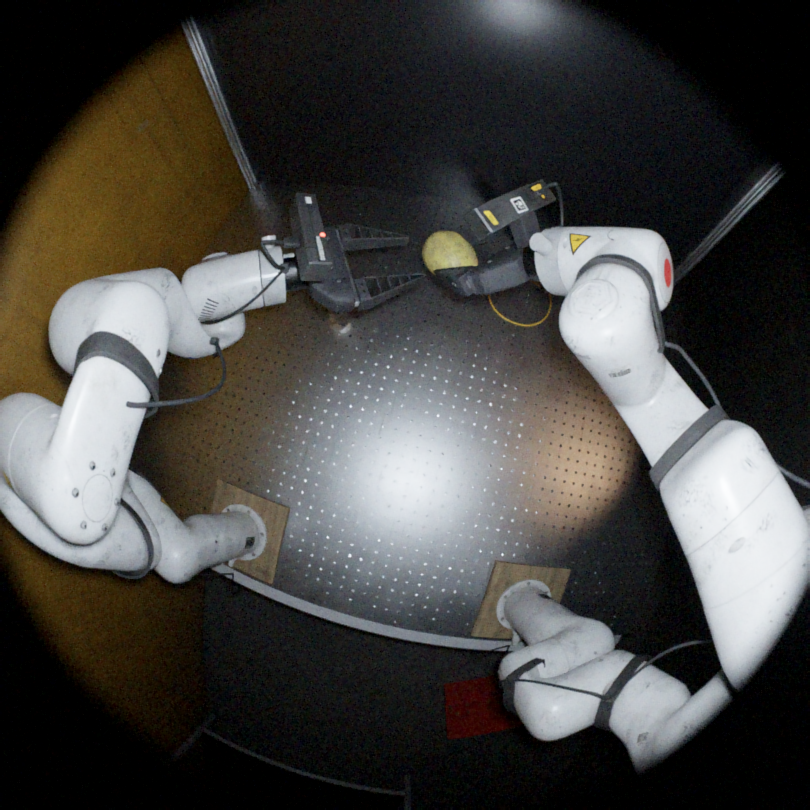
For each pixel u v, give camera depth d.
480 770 0.855
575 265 0.248
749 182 0.274
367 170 0.792
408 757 0.917
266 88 0.468
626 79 0.261
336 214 0.829
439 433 0.677
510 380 0.706
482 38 0.297
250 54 0.340
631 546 0.604
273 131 0.639
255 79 0.428
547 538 0.619
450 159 0.695
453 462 0.662
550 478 0.652
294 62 0.392
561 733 0.156
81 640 0.343
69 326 0.124
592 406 0.692
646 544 0.602
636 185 0.529
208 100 0.488
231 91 0.453
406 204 0.838
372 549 0.617
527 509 0.637
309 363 0.713
